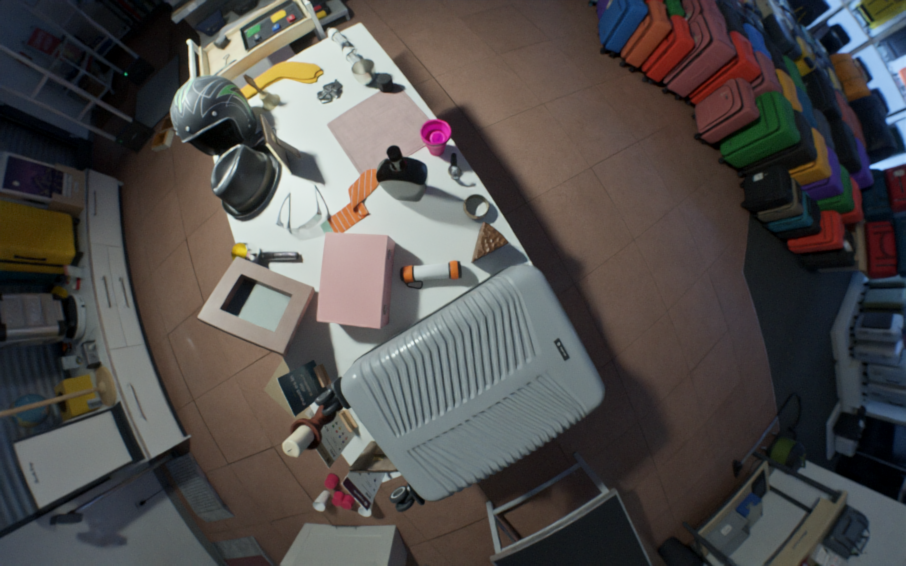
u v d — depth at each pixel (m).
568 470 1.193
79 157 1.369
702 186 1.474
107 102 1.613
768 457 1.083
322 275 0.566
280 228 0.666
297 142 0.693
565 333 0.415
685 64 1.203
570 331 0.417
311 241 0.663
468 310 0.422
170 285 1.392
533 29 1.596
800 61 0.923
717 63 1.042
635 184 1.465
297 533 1.221
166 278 1.397
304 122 0.700
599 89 1.539
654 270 1.410
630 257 1.418
